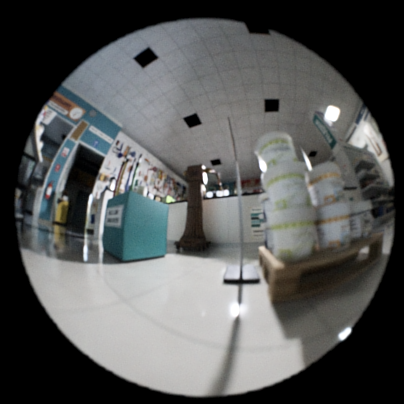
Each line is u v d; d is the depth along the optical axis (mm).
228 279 481
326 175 293
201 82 1864
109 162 2763
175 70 1374
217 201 2232
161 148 4798
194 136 4188
